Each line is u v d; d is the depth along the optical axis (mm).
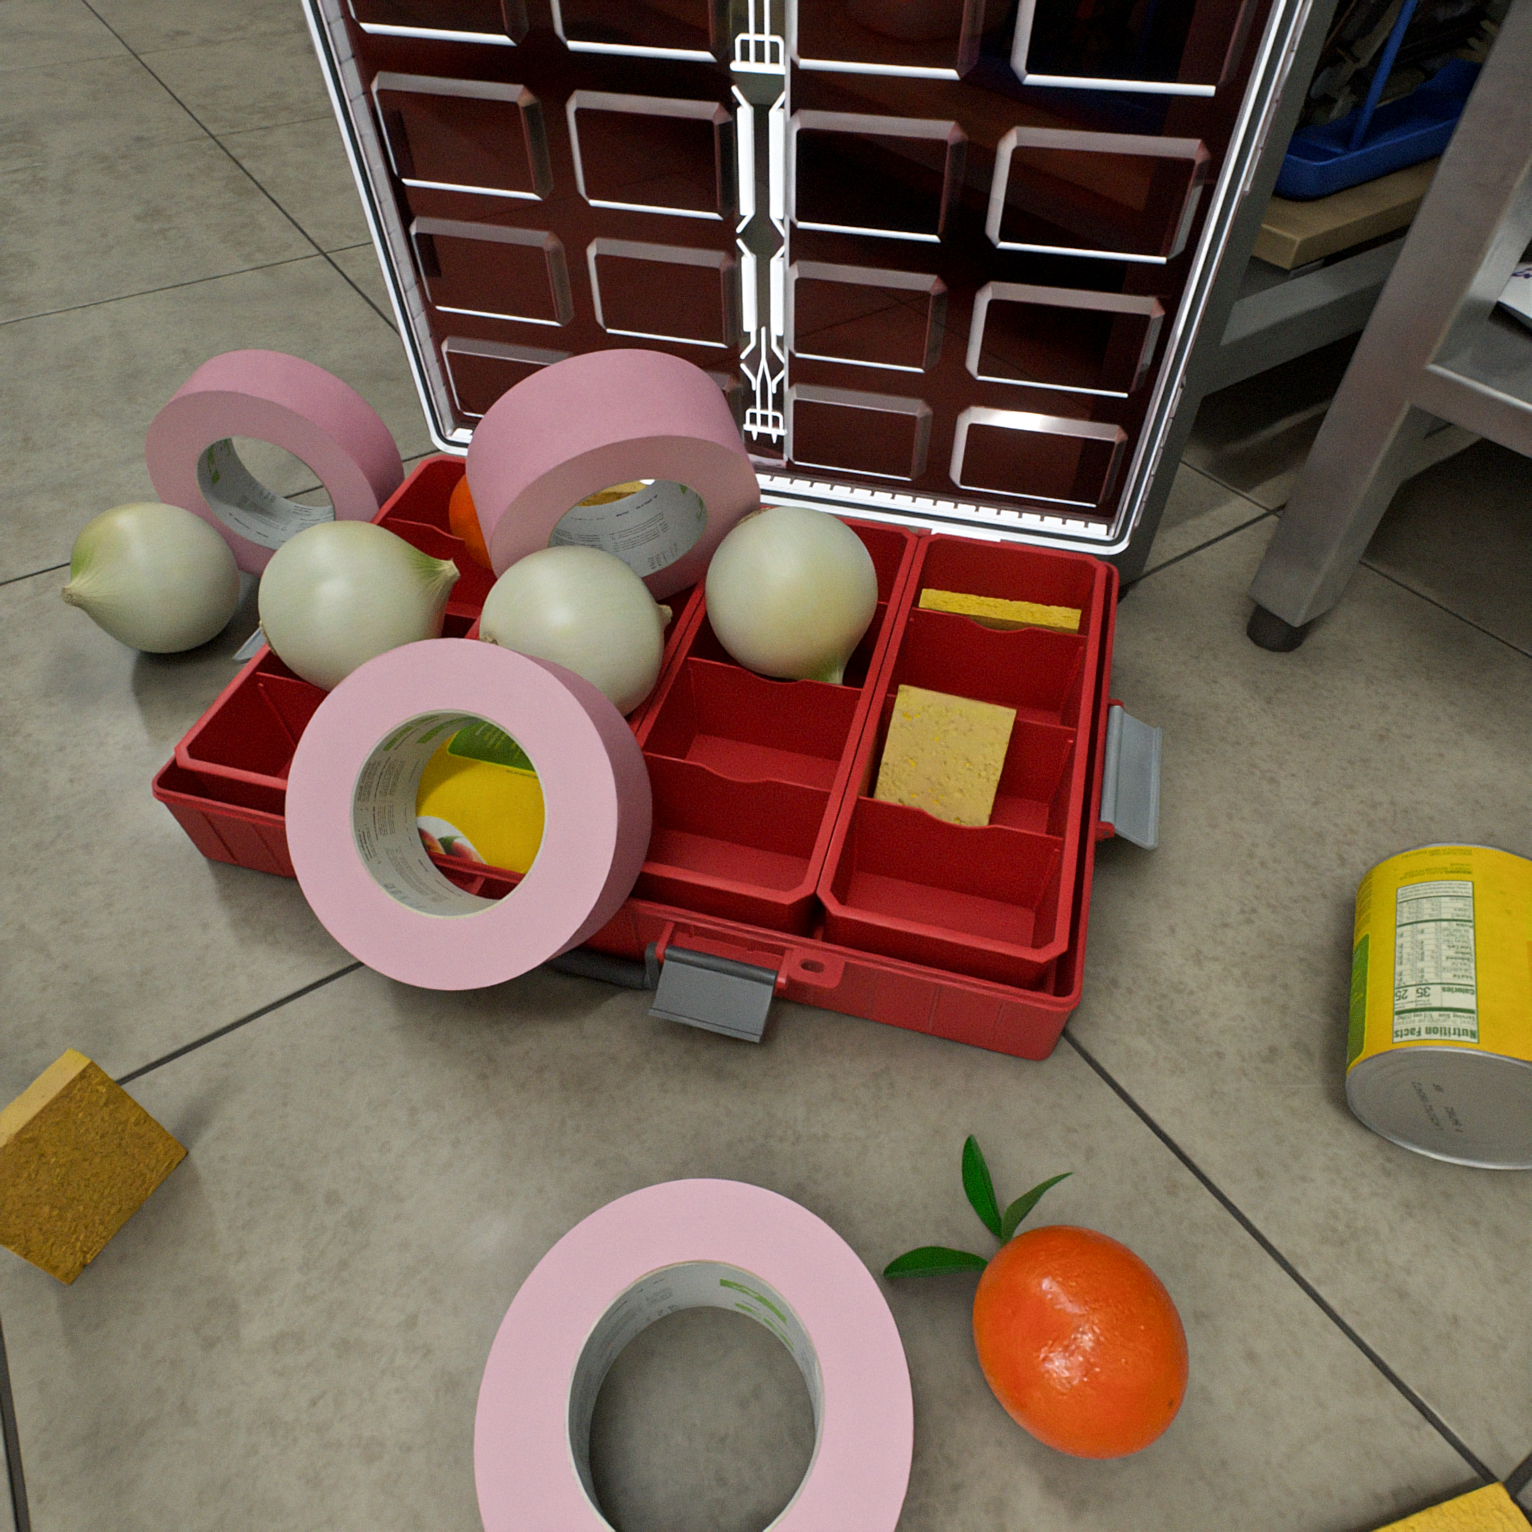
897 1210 398
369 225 548
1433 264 454
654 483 534
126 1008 458
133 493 731
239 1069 438
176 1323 374
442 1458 345
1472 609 637
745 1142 416
